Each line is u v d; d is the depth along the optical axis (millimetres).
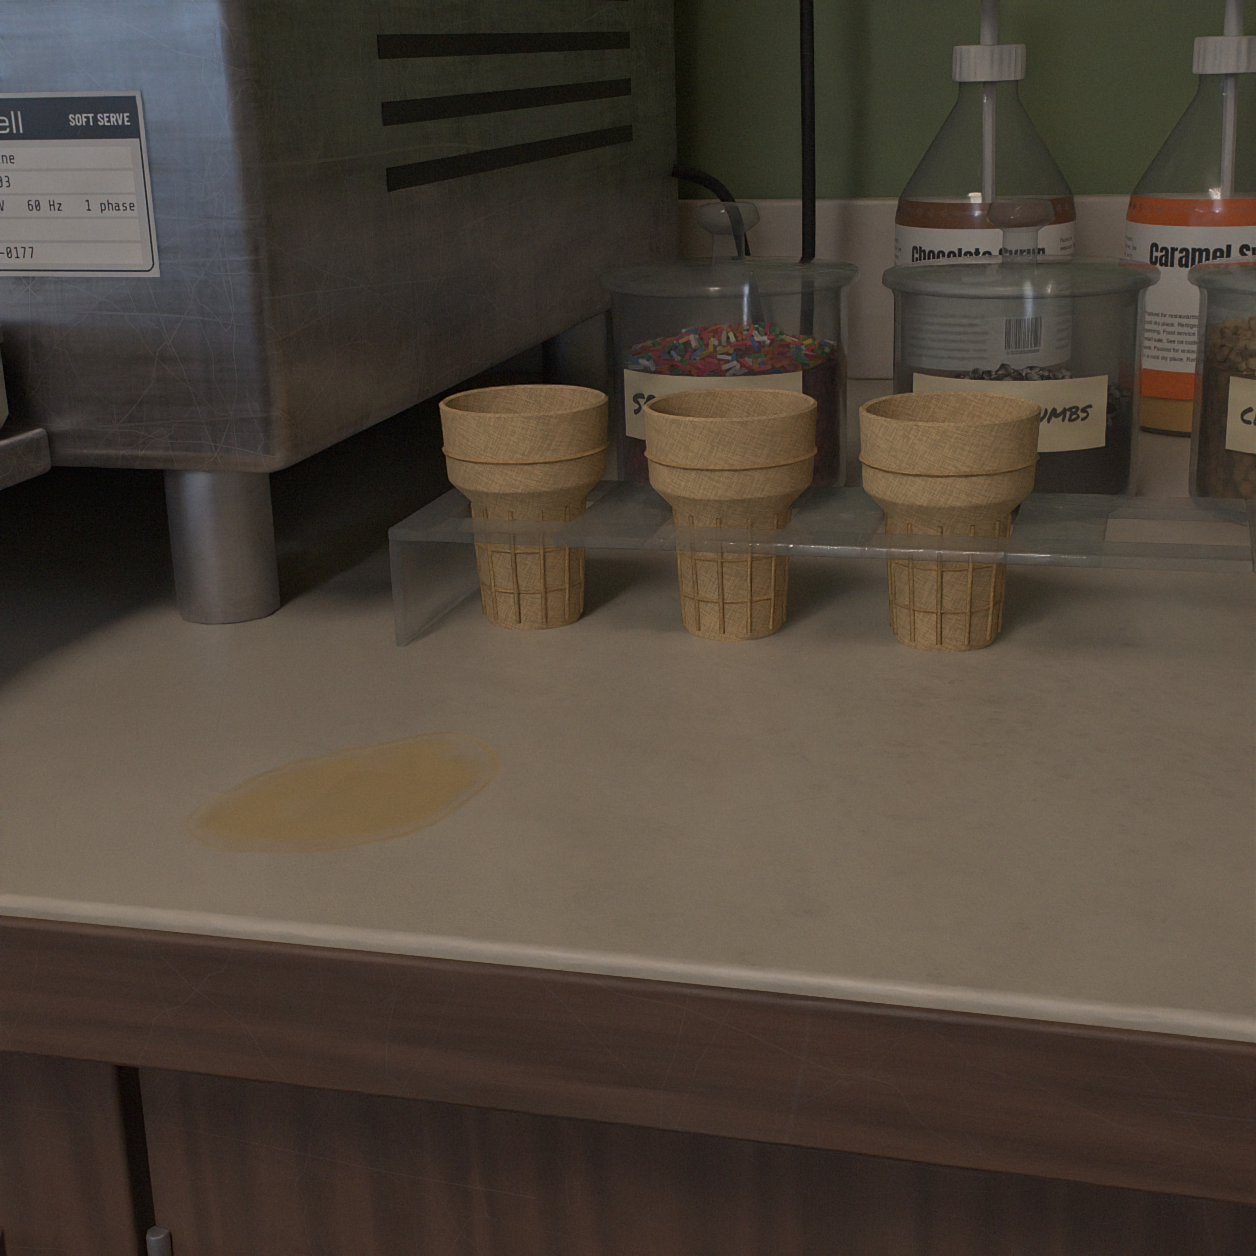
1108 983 392
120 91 575
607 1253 471
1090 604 650
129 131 578
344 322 638
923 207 911
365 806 495
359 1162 483
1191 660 590
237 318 588
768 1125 408
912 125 1070
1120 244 1031
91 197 588
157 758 535
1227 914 421
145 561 746
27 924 447
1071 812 478
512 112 788
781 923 423
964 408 621
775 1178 452
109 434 611
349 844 471
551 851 465
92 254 594
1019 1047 387
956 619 600
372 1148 480
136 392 604
